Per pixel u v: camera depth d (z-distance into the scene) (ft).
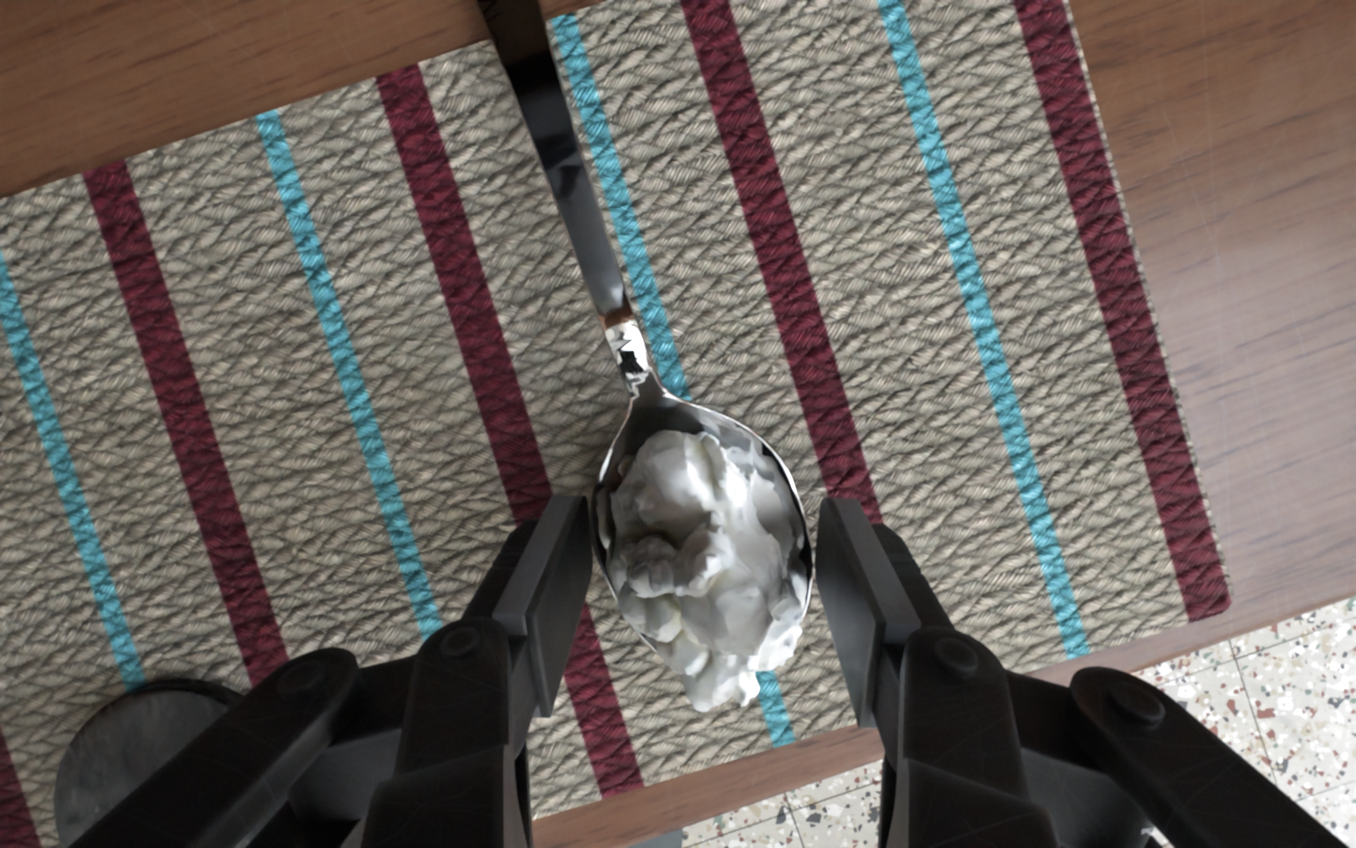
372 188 0.402
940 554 0.406
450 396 0.406
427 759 0.187
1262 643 2.686
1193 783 0.175
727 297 0.402
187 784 0.180
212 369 0.408
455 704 0.207
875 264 0.400
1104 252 0.398
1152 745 0.187
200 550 0.412
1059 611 0.407
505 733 0.196
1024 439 0.403
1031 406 0.402
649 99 0.398
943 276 0.400
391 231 0.403
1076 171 0.397
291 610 0.413
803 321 0.402
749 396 0.404
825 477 0.406
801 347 0.403
